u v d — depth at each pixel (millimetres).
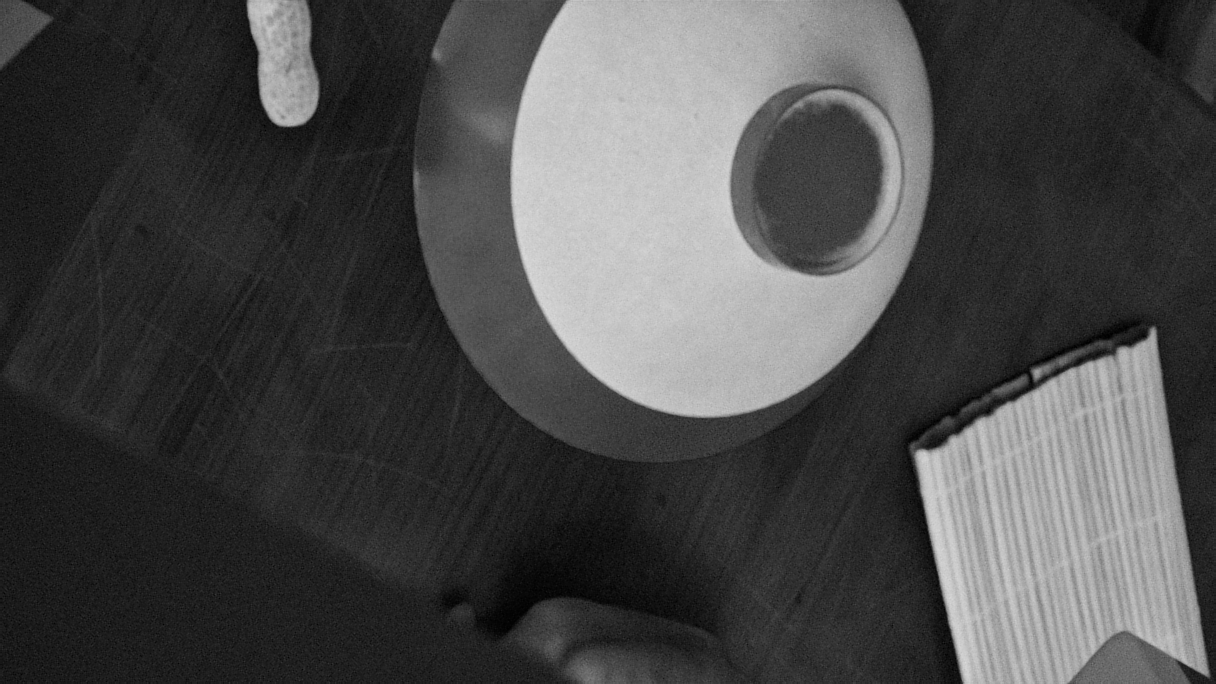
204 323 576
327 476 604
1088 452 758
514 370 621
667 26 590
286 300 587
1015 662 757
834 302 629
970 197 715
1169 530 785
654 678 599
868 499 716
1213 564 817
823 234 602
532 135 589
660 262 596
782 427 690
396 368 610
